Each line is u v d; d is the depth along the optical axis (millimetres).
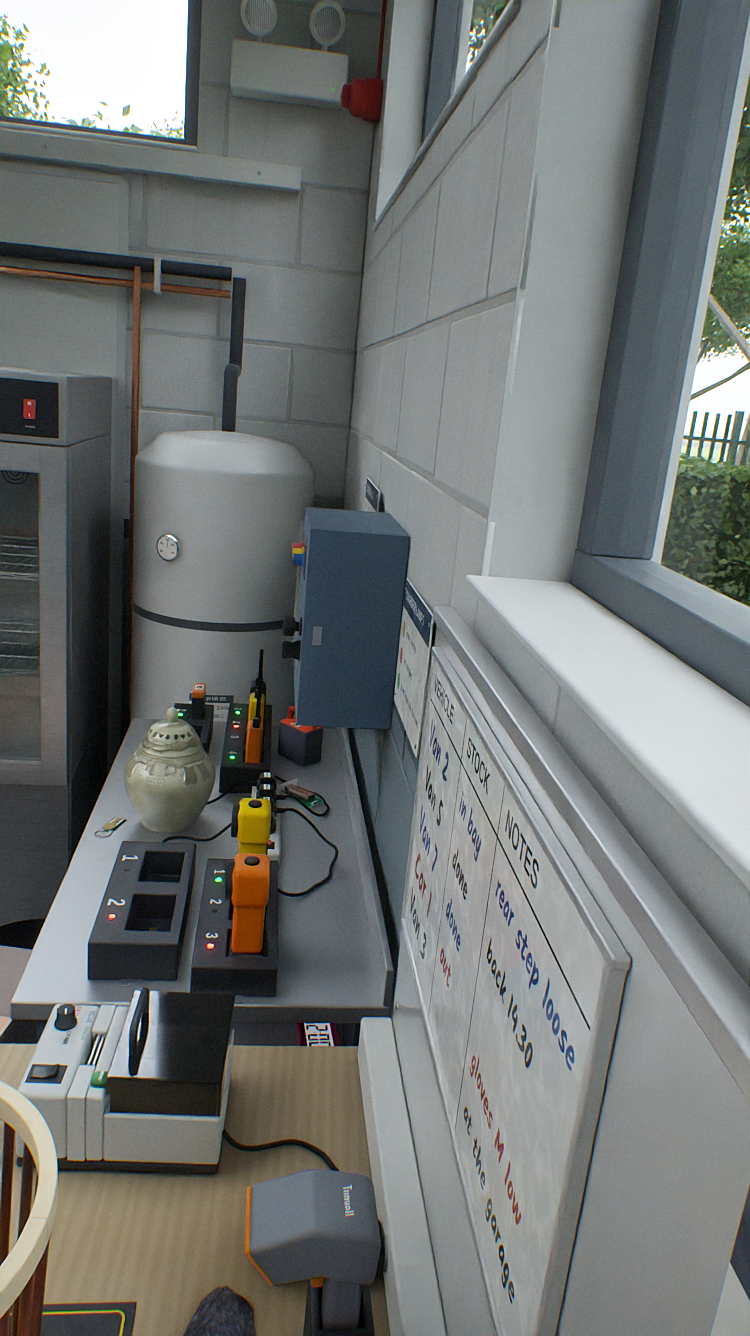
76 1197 955
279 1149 1040
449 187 1350
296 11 2547
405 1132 1001
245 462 2369
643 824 548
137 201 2642
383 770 1666
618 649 737
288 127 2627
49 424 2190
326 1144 1053
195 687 2128
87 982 1289
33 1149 654
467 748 816
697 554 7542
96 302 2699
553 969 555
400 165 2413
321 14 2480
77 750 2564
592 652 720
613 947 470
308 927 1471
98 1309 842
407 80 2357
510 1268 604
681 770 495
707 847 470
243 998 1284
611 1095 479
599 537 947
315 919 1495
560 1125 527
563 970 538
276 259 2724
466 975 770
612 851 492
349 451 2861
